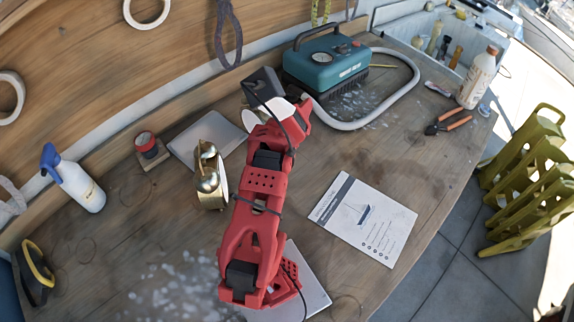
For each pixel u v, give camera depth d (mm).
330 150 660
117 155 605
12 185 356
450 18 1364
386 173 624
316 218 552
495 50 594
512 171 1250
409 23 1195
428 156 658
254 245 396
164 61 551
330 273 486
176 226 532
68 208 535
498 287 1180
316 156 649
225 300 271
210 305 441
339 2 829
